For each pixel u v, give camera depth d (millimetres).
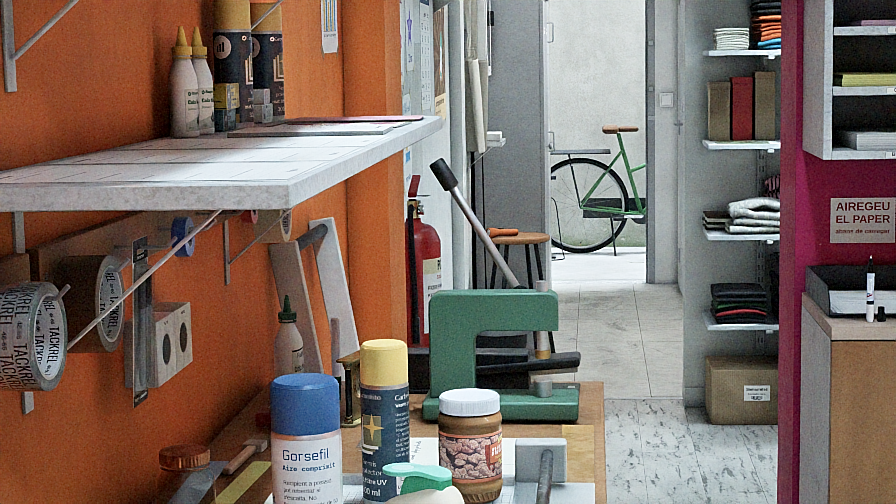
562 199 11616
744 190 6286
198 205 1328
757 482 5279
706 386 6317
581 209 11613
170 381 2156
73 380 1755
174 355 2015
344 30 3648
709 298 6356
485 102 6774
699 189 6302
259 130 2136
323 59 3394
